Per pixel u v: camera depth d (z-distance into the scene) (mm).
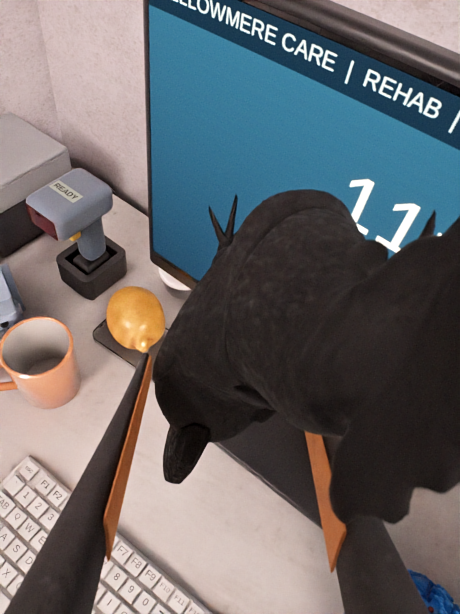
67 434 560
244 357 140
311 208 159
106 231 768
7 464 530
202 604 470
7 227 670
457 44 403
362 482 80
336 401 93
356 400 89
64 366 519
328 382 93
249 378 142
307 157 328
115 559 476
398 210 308
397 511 70
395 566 123
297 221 149
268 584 488
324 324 96
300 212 157
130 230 776
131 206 811
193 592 476
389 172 296
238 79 323
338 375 90
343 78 276
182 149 403
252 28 292
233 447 558
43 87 805
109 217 788
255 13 284
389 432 79
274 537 517
